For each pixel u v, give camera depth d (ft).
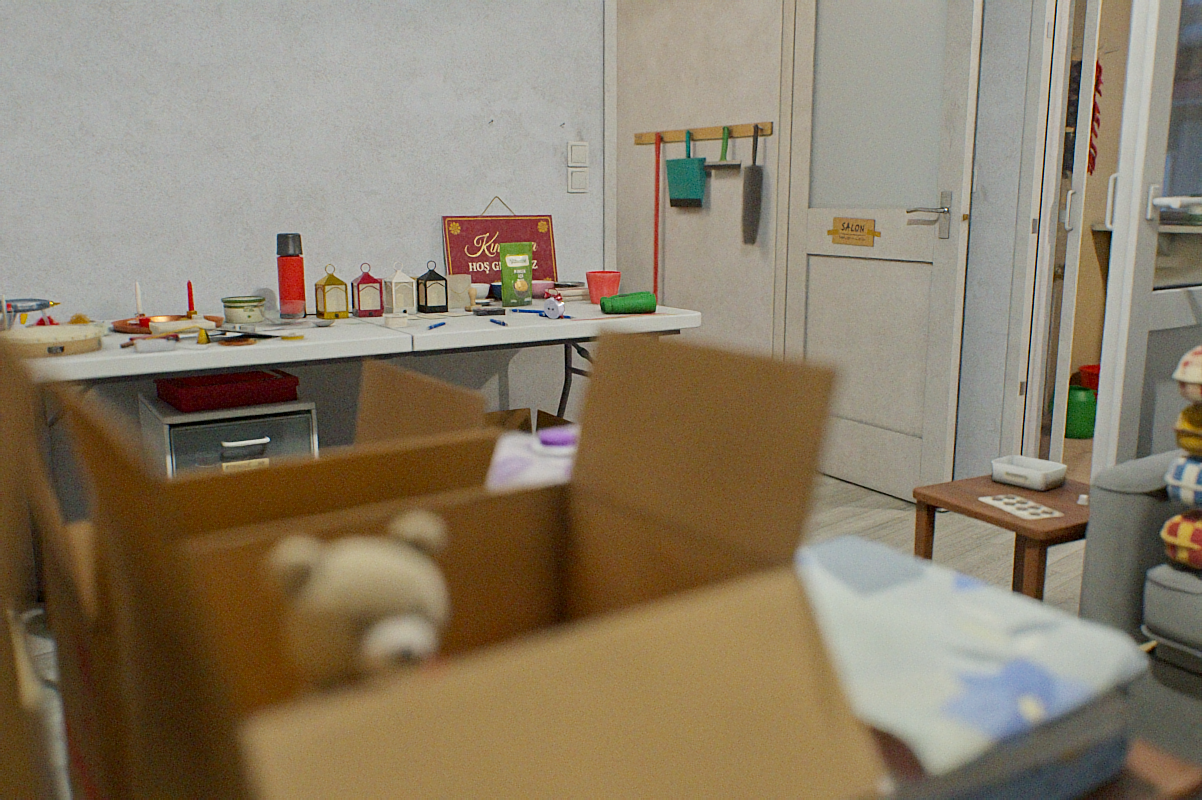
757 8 14.261
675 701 2.057
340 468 3.287
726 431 2.609
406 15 10.481
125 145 9.322
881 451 12.559
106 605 3.167
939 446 11.776
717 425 2.638
